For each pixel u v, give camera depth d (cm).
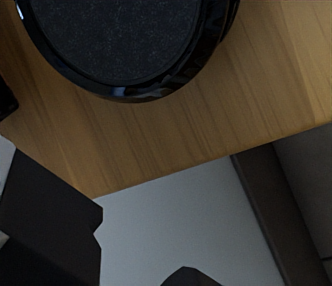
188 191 92.6
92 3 22.1
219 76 23.0
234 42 22.4
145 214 85.7
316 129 104.3
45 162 27.7
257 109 22.7
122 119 25.3
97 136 26.1
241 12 22.0
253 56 22.2
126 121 25.3
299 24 21.2
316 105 21.7
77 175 27.1
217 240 94.3
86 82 23.0
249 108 22.8
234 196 99.6
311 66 21.4
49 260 5.8
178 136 24.4
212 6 20.1
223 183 98.5
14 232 5.8
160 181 89.2
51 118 26.9
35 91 26.9
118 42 22.1
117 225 81.9
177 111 24.1
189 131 24.1
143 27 21.5
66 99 26.3
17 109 27.6
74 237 6.4
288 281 102.5
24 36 26.4
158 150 25.0
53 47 23.4
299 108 22.0
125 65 22.2
